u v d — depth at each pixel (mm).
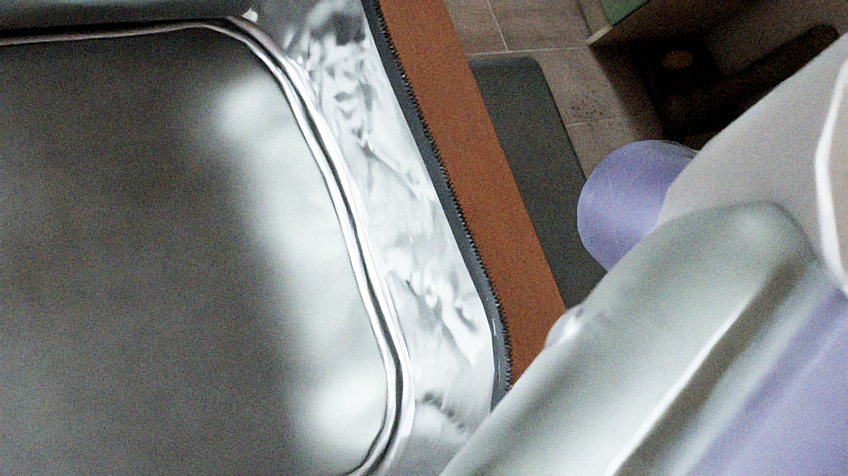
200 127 257
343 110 271
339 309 265
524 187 728
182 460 220
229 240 250
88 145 234
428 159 242
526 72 782
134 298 228
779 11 2224
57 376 209
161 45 259
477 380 241
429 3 351
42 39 235
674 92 2192
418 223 256
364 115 265
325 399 251
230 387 235
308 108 282
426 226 253
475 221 325
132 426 216
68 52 240
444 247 248
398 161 258
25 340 208
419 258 259
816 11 2153
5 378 202
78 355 214
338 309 265
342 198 279
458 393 248
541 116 774
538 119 770
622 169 80
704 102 2182
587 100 2000
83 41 244
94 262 224
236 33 275
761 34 2273
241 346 241
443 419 249
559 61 1985
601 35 2037
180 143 252
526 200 724
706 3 2093
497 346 234
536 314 328
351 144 273
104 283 224
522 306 325
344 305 267
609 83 2078
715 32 2371
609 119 2029
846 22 2104
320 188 277
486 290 236
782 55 2065
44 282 215
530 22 1968
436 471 240
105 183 233
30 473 199
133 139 243
